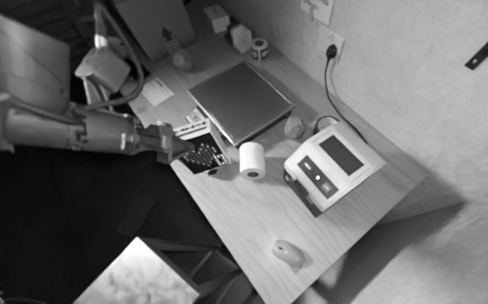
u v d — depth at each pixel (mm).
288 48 771
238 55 811
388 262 599
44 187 1581
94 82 202
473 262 355
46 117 163
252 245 529
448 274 375
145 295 489
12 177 1617
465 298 305
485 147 450
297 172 470
